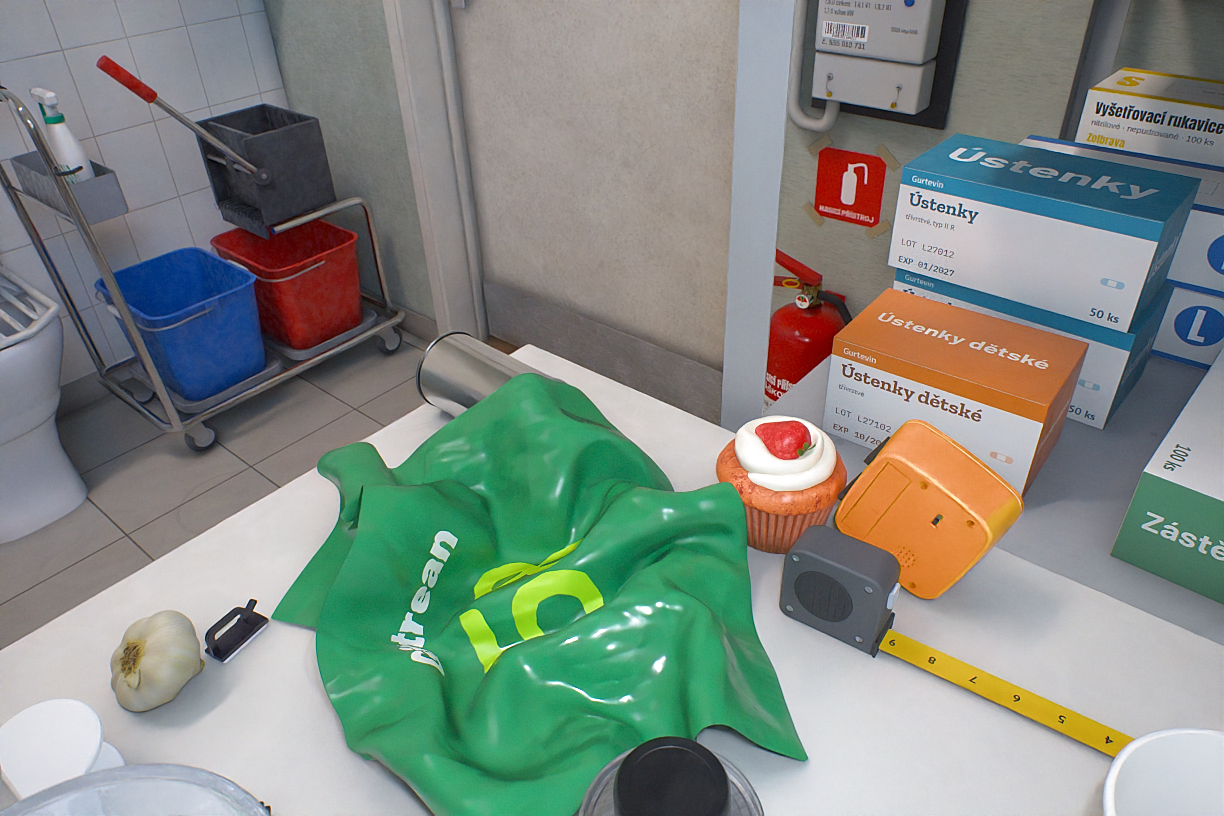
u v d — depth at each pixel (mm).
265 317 2296
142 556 1825
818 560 438
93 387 2308
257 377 2160
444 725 386
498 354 603
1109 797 269
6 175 1912
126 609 495
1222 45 1030
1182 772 295
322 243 2403
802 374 1469
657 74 1744
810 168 1464
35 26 1933
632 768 267
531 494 513
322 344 2276
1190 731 286
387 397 2291
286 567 519
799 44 1345
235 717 433
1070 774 392
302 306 2208
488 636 455
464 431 553
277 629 479
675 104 1749
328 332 2307
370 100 2190
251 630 472
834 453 496
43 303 1791
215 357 2074
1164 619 513
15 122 1967
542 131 2030
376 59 2098
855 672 442
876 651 446
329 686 406
